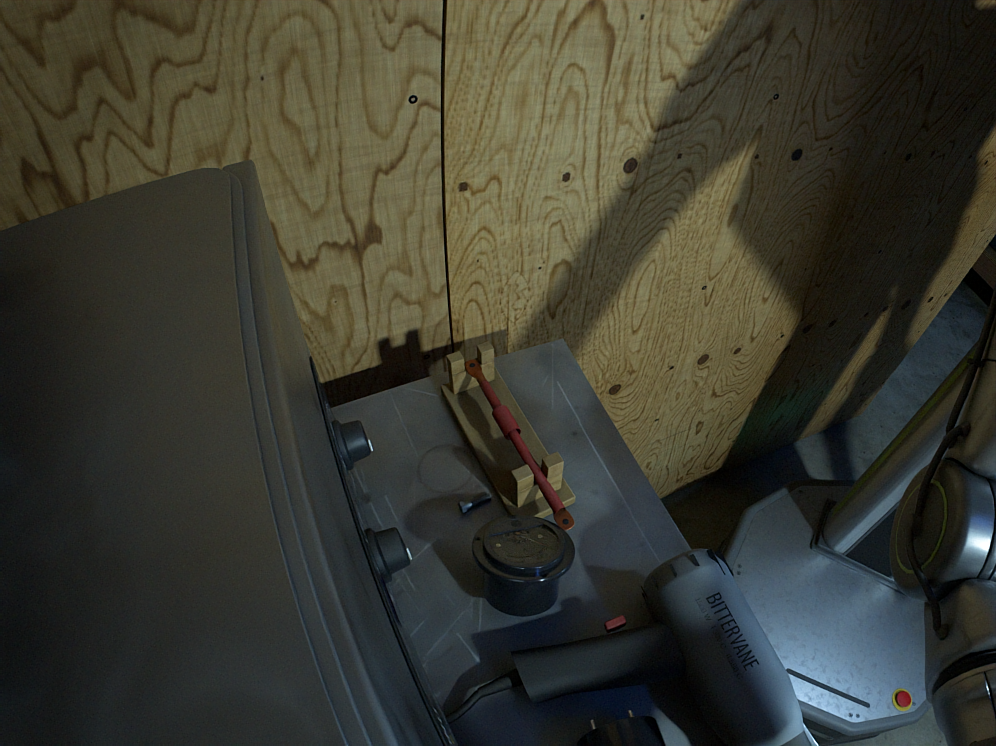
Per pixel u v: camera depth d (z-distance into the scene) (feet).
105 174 0.938
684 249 2.562
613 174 1.992
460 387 1.781
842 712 3.537
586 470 1.834
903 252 3.693
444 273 1.923
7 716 0.358
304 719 0.493
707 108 1.952
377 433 1.678
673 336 3.094
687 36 1.648
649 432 3.848
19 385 0.527
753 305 3.271
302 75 1.107
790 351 4.012
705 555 1.550
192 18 0.831
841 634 3.835
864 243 3.343
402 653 1.046
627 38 1.551
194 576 0.520
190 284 0.705
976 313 8.120
